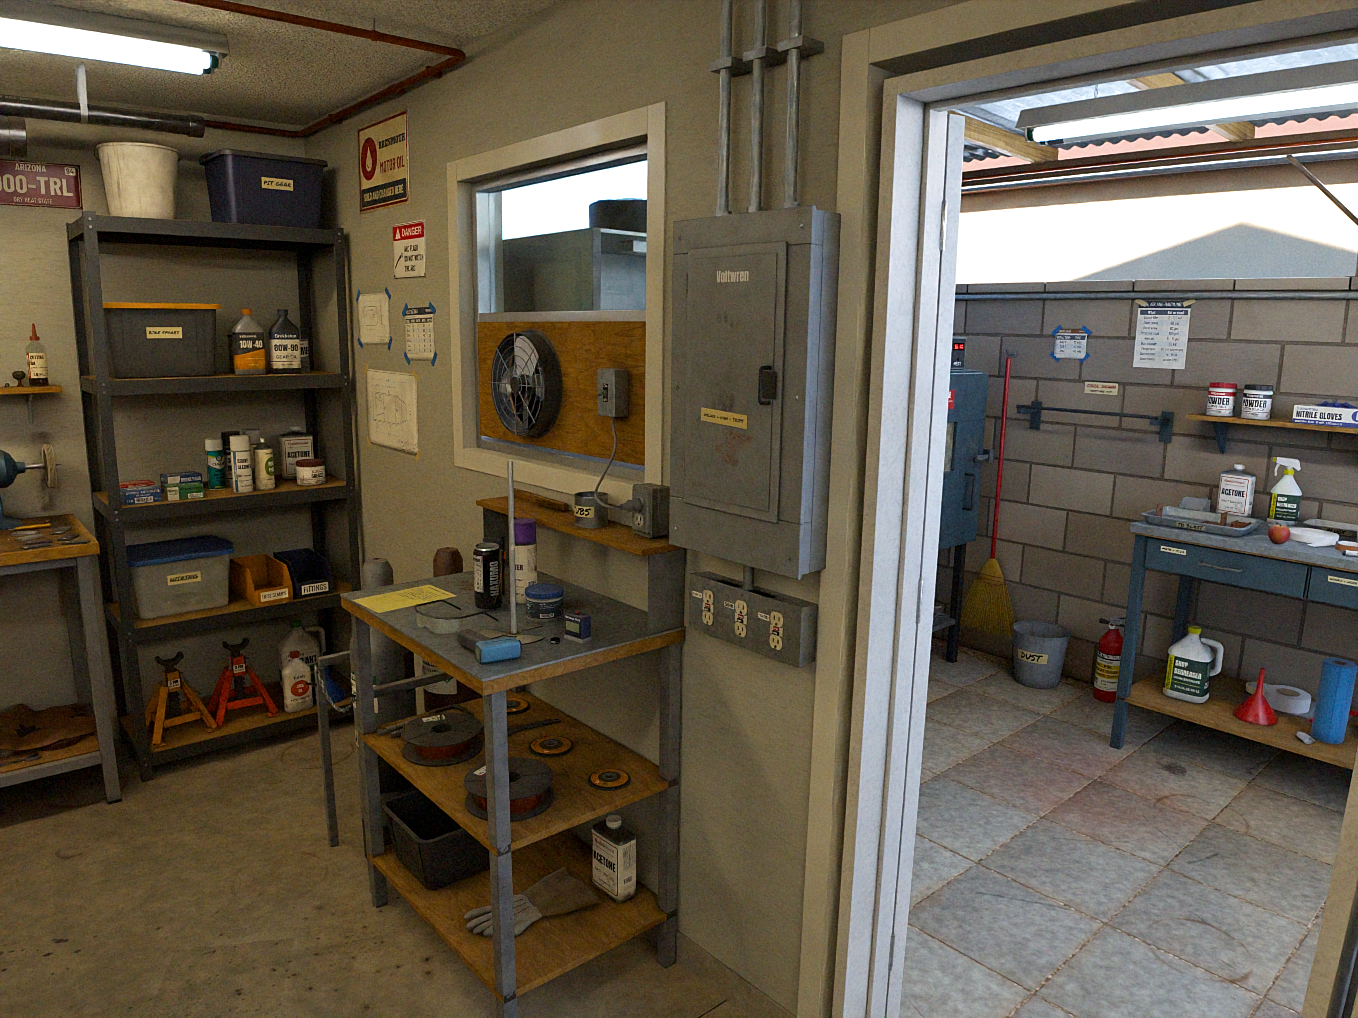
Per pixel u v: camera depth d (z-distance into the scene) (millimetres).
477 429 2813
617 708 2342
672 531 1946
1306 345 3338
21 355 3040
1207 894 2543
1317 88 2116
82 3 2133
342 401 3365
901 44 1481
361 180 3168
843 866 1809
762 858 1987
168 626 3081
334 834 2739
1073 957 2286
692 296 1804
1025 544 4335
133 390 2899
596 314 2281
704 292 1773
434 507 3014
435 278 2826
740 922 2069
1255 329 3467
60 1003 2033
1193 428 3689
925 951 2313
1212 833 2870
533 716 2491
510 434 2646
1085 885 2598
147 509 2982
